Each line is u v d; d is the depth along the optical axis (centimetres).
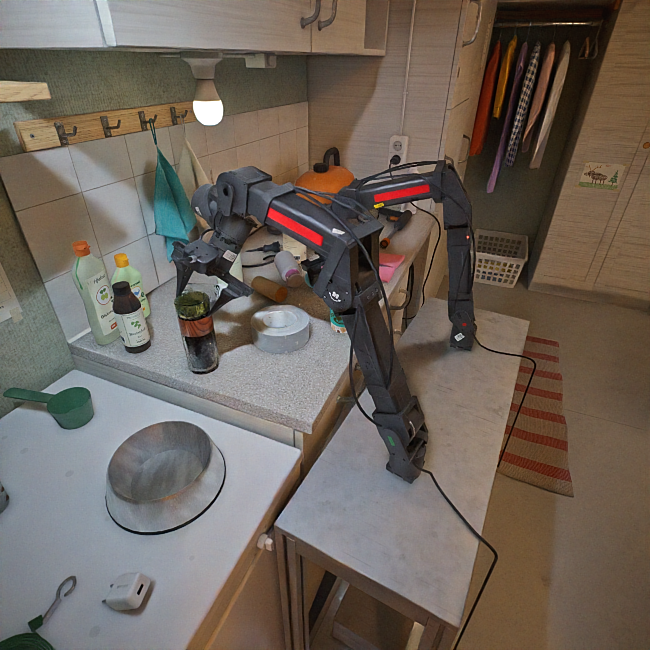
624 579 136.5
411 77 154.5
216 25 67.1
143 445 71.0
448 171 84.5
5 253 77.9
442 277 294.9
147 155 102.4
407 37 148.7
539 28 270.5
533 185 317.1
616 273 273.3
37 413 81.9
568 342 251.0
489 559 141.6
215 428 78.9
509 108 257.1
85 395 81.6
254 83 137.9
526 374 224.1
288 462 72.4
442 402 90.8
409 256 136.0
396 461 72.6
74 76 82.4
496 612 128.1
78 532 61.5
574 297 297.0
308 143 182.9
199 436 71.2
